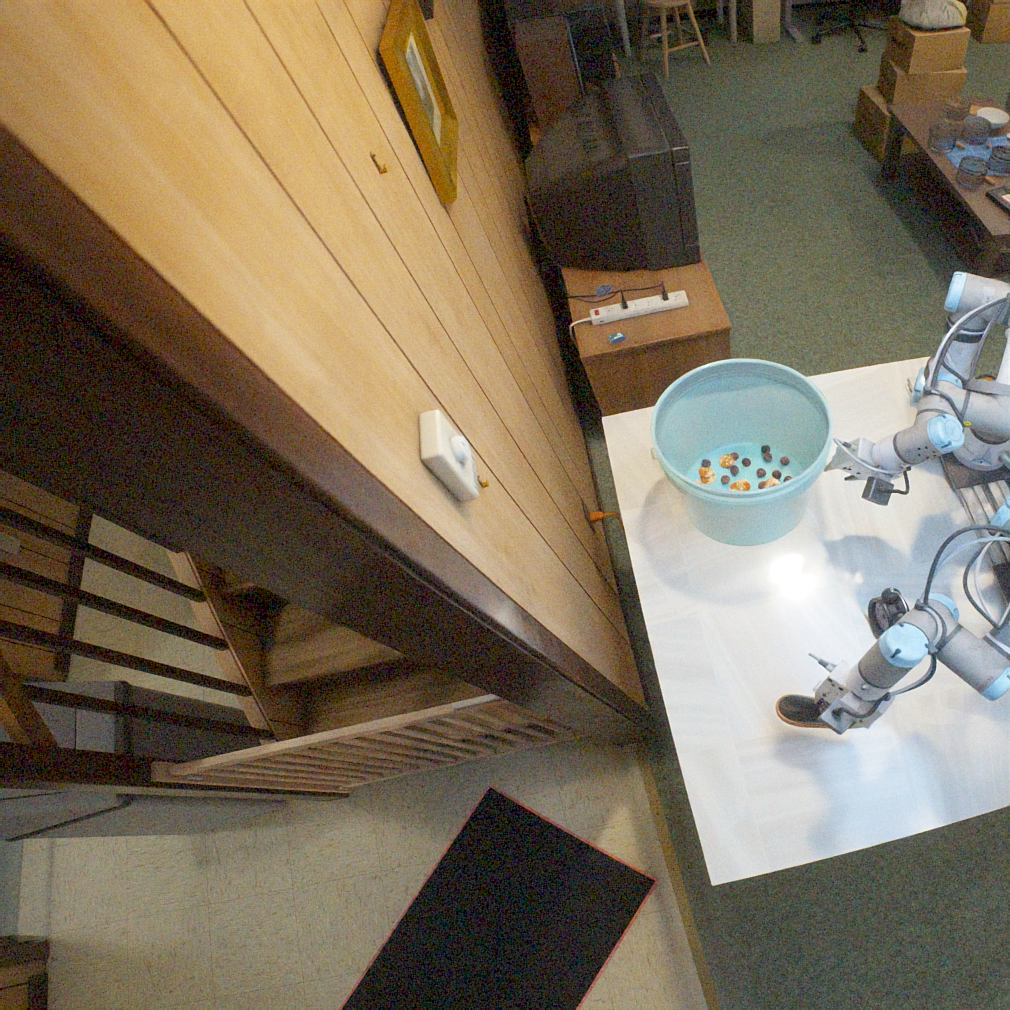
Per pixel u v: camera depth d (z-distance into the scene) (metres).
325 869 1.813
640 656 2.118
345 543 0.504
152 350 0.289
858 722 1.004
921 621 0.906
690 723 1.193
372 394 0.593
